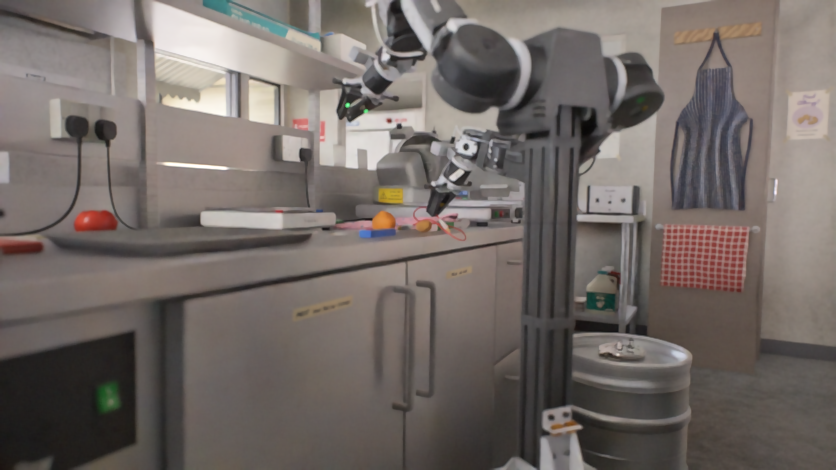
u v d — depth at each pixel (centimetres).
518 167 116.0
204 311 72.1
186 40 130.3
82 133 113.7
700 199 334.1
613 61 91.5
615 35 416.1
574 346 199.1
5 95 106.8
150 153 132.2
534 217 90.9
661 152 348.8
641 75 92.9
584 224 430.2
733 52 328.4
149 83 131.2
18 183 110.7
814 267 364.1
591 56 86.7
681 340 348.8
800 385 313.0
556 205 89.4
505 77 80.0
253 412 80.7
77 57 374.7
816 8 357.2
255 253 81.4
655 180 351.1
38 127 112.1
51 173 118.1
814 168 361.6
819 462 219.8
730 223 333.3
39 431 59.1
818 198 361.4
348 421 102.1
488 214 174.7
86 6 108.3
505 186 196.6
